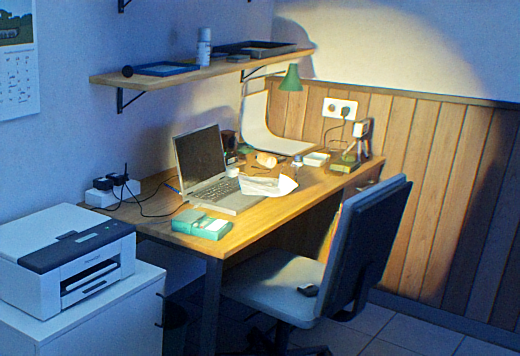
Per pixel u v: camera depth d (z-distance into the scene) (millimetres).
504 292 2623
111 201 2254
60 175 2181
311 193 2356
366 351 2659
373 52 2693
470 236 2647
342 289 1981
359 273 2038
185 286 3065
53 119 2078
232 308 3005
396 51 2628
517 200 2485
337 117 2883
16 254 1749
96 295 1880
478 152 2528
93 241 1827
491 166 2511
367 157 2770
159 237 2038
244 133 2989
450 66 2506
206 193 2306
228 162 2648
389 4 2590
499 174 2500
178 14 2417
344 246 1902
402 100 2666
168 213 2178
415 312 2917
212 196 2269
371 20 2658
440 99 2555
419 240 2801
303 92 2961
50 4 1927
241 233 2008
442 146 2613
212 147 2405
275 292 2195
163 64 2348
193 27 2513
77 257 1765
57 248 1784
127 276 1994
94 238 1847
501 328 2678
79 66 2097
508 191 2497
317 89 2910
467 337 2752
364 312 2958
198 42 2308
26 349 1708
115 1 2137
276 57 2544
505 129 2437
